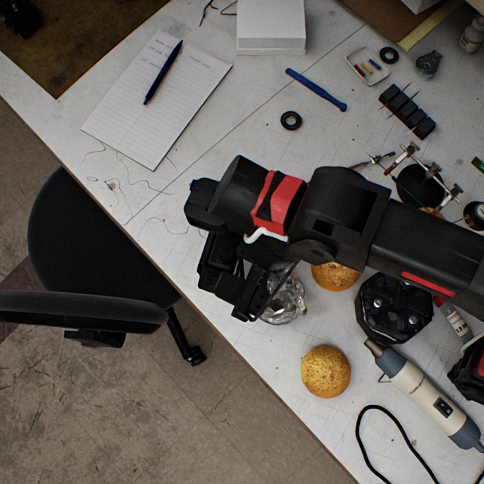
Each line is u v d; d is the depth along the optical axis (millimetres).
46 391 1805
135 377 1801
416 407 869
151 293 1294
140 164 919
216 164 916
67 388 1804
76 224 1313
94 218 1314
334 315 887
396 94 901
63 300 935
